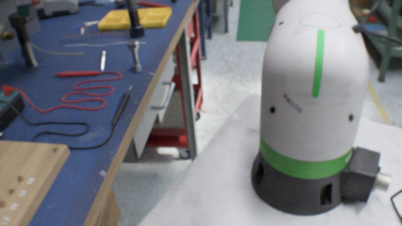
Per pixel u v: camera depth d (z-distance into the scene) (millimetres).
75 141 541
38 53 865
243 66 2720
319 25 367
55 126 579
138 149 748
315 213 458
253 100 713
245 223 459
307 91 364
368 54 2821
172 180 1733
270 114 419
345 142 409
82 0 1417
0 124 566
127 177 1764
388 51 2278
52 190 451
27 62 782
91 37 926
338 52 343
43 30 1023
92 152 516
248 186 517
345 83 354
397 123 2003
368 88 2358
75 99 651
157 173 1780
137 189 1690
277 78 382
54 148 497
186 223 465
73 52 848
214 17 3732
